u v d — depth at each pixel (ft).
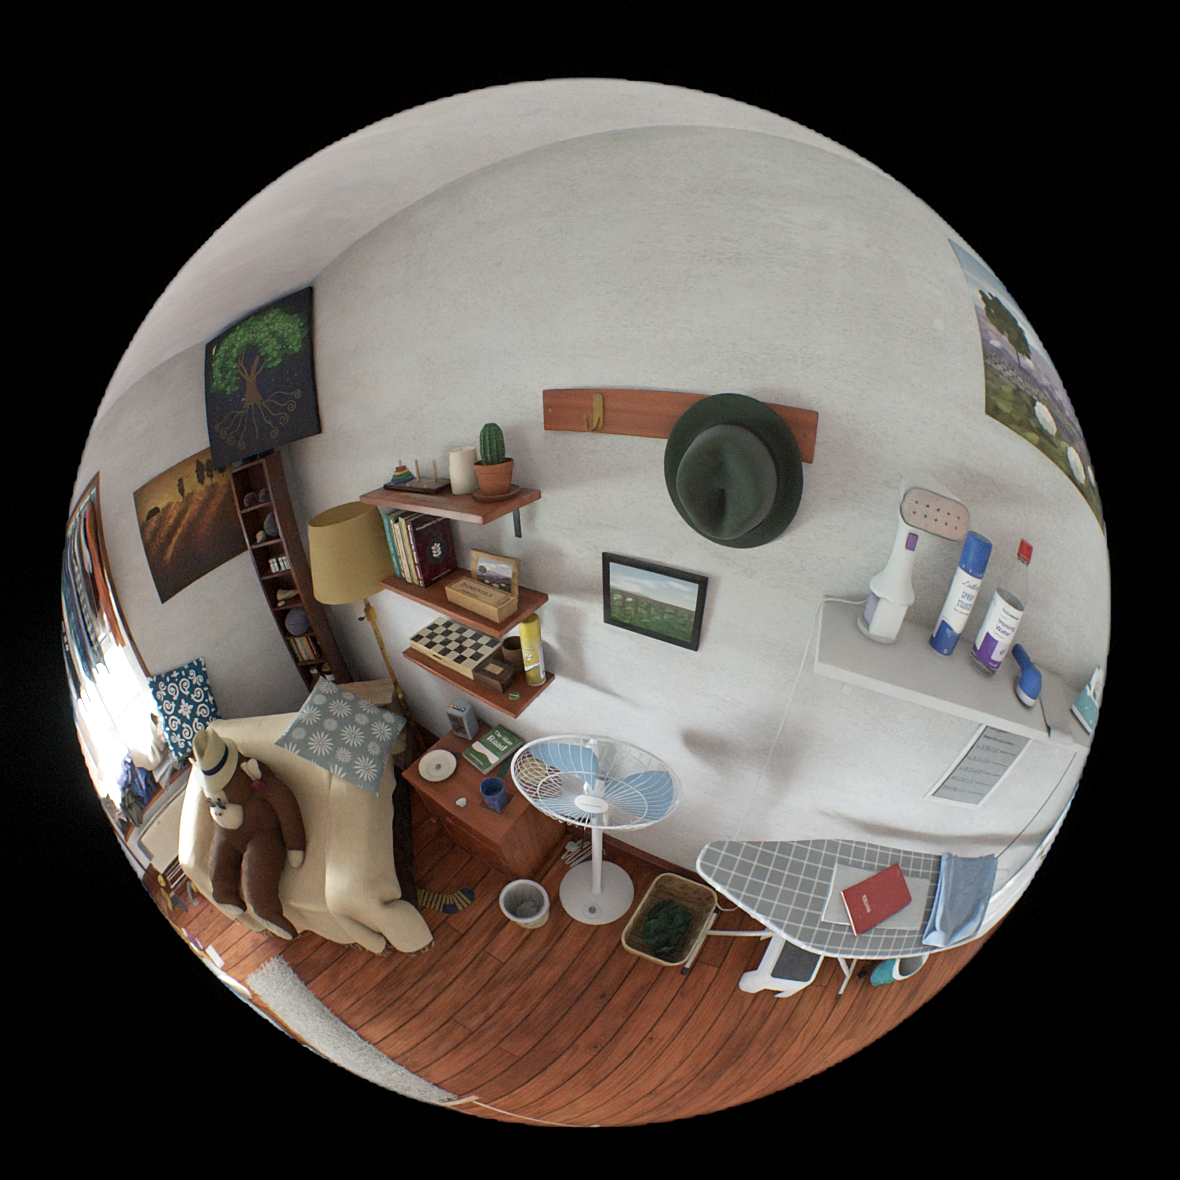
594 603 3.238
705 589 2.584
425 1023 2.595
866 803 2.640
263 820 3.307
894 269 0.999
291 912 2.940
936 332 1.071
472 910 4.447
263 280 2.308
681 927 4.058
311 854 3.563
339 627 7.186
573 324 2.190
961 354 1.029
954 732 1.939
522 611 3.131
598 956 3.891
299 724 3.965
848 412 1.648
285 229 1.377
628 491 2.611
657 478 2.458
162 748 3.706
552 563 3.273
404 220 2.187
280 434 4.099
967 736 1.869
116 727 2.810
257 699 5.728
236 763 3.272
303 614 5.644
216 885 2.239
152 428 2.581
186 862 2.142
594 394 2.316
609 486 2.667
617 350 2.154
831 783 2.768
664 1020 2.889
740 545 2.345
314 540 3.425
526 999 3.255
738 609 2.583
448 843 5.405
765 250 1.380
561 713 4.224
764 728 2.906
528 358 2.475
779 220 1.206
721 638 2.758
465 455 2.743
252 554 4.762
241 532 4.844
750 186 1.119
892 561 1.635
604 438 2.509
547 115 0.842
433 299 2.564
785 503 1.999
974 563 1.317
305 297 3.128
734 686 2.884
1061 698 0.959
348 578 3.568
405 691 6.553
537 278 2.108
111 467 1.838
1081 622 0.834
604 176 1.444
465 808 4.057
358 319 3.085
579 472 2.735
